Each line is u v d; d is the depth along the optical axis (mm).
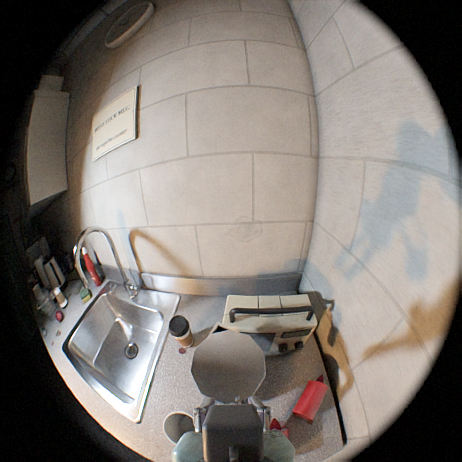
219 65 261
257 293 532
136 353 378
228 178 393
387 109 68
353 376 117
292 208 417
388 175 115
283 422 118
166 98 300
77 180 377
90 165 359
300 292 517
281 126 331
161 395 180
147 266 523
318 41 129
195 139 353
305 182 386
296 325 258
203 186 403
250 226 444
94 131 295
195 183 400
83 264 569
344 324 219
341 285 263
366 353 115
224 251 479
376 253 157
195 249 480
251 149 361
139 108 303
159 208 430
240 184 398
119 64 199
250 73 271
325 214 353
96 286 492
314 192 395
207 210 429
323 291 346
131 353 367
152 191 409
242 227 446
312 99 284
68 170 349
